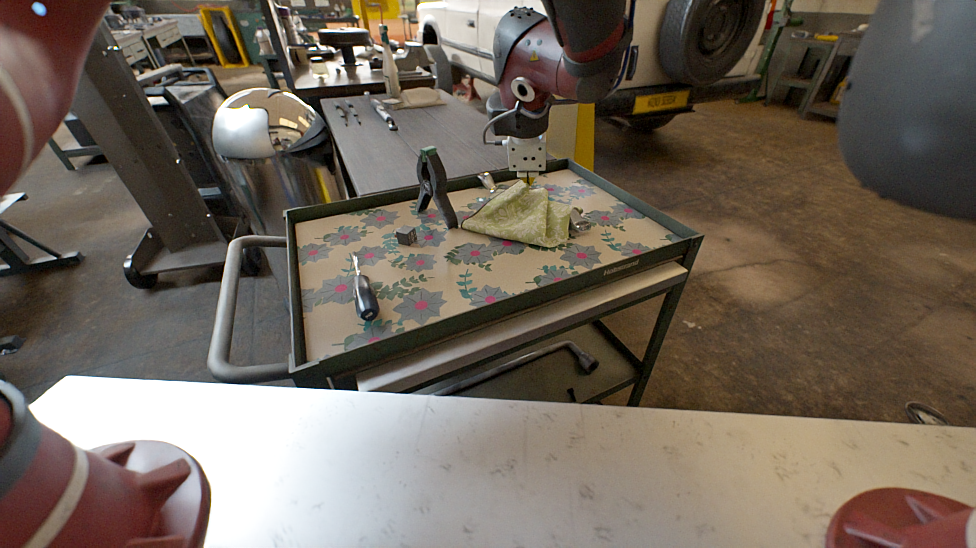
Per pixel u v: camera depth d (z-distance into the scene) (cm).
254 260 197.2
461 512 31.2
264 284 193.3
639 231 74.0
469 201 84.0
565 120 127.6
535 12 51.5
